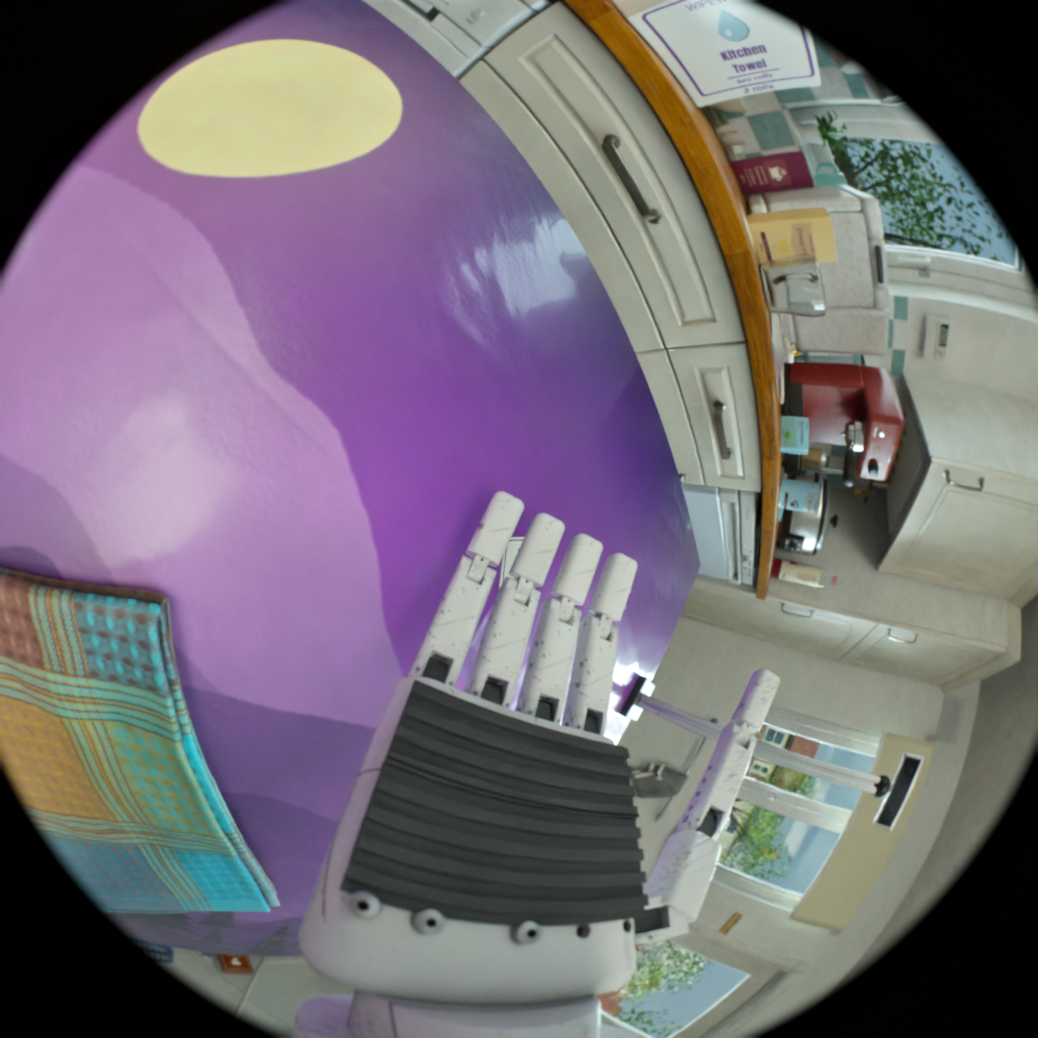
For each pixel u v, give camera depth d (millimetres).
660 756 1315
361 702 137
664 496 335
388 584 141
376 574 137
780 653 1256
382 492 134
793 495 594
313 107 52
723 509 788
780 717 1119
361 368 117
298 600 113
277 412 98
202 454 81
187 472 78
